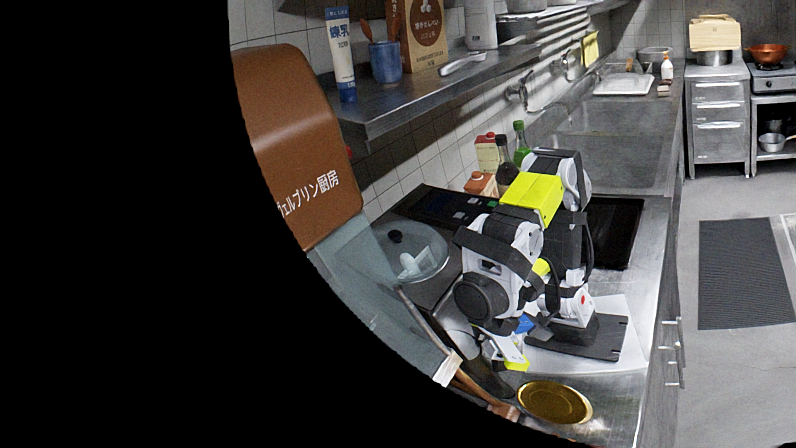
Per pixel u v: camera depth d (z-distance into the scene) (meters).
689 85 2.619
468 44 0.993
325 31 0.547
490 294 0.308
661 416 0.449
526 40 1.595
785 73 2.625
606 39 3.045
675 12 3.179
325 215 0.159
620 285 0.695
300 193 0.137
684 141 2.987
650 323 0.577
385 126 0.439
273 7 0.388
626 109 2.085
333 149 0.198
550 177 0.514
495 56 0.912
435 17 0.799
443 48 0.824
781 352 1.045
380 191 0.631
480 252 0.346
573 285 0.492
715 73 2.627
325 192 0.171
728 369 0.983
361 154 0.399
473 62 0.836
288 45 0.201
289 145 0.144
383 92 0.549
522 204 0.451
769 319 1.263
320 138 0.186
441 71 0.682
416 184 0.776
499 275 0.348
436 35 0.798
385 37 0.751
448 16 1.037
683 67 2.852
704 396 0.831
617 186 1.607
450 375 0.185
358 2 0.660
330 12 0.454
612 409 0.328
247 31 0.293
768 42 3.167
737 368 0.984
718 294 1.468
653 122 2.084
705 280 1.579
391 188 0.674
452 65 0.716
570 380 0.394
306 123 0.175
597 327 0.533
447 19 1.031
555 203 0.492
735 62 2.933
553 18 1.932
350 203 0.198
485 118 1.198
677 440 0.537
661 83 2.323
